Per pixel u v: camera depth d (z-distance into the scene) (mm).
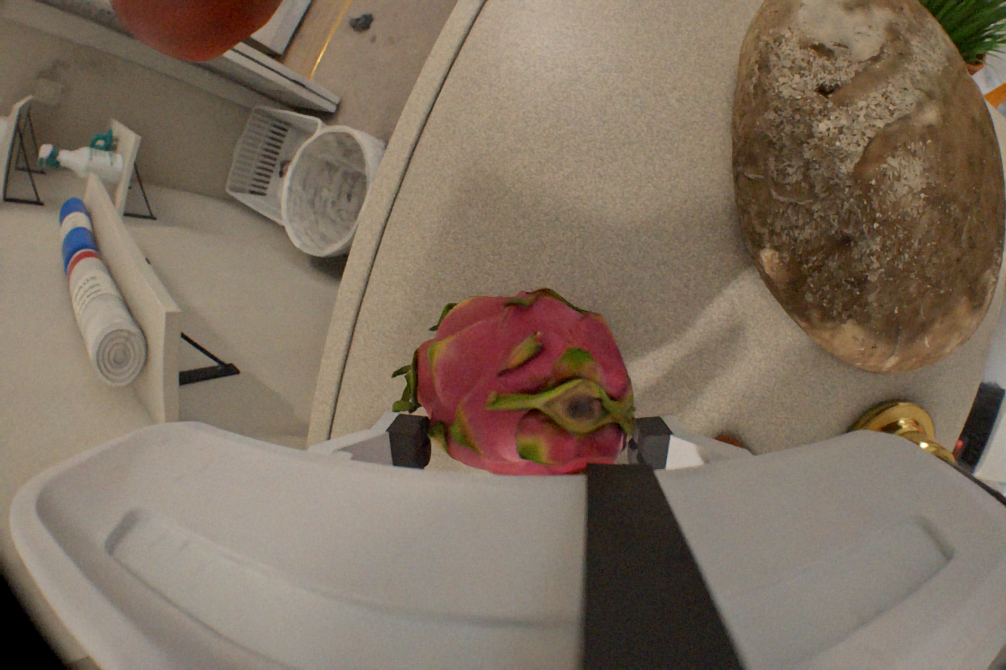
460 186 202
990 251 81
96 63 469
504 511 58
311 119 1050
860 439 67
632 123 181
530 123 194
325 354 222
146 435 51
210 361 350
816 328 127
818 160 107
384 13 1324
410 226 208
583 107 187
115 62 542
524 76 195
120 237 237
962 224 83
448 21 209
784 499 54
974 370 124
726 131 170
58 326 181
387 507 56
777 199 122
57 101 371
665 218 177
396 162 212
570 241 187
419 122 210
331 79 1371
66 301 218
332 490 57
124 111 661
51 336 162
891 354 110
